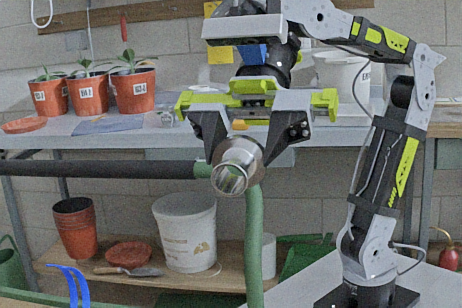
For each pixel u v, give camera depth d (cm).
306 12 59.6
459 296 81.9
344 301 81.5
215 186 48.4
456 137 139.1
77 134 164.0
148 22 197.9
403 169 74.6
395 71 78.2
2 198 240.4
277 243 207.8
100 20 199.4
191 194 199.7
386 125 76.2
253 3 56.6
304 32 60.9
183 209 185.6
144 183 220.0
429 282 87.9
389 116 77.2
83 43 202.2
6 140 171.6
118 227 229.9
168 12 193.2
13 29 210.5
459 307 78.7
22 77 216.7
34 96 193.8
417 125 74.9
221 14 57.5
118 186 223.1
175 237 182.6
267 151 50.3
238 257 198.5
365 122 147.6
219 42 53.2
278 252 200.2
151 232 227.0
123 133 161.3
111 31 202.0
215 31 52.5
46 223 238.6
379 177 76.2
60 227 196.2
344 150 198.4
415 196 198.3
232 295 207.5
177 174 72.2
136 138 160.5
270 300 88.1
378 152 77.6
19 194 236.9
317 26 60.9
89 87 187.7
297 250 194.9
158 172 72.7
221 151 51.7
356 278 78.2
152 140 159.6
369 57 75.3
